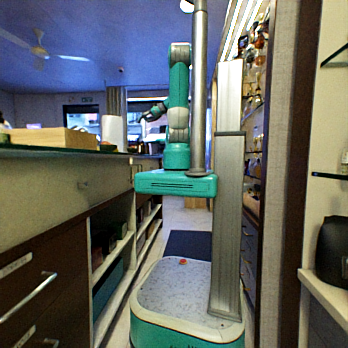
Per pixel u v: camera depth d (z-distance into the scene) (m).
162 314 0.665
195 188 0.581
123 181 0.996
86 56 2.945
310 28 0.511
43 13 2.107
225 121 0.616
